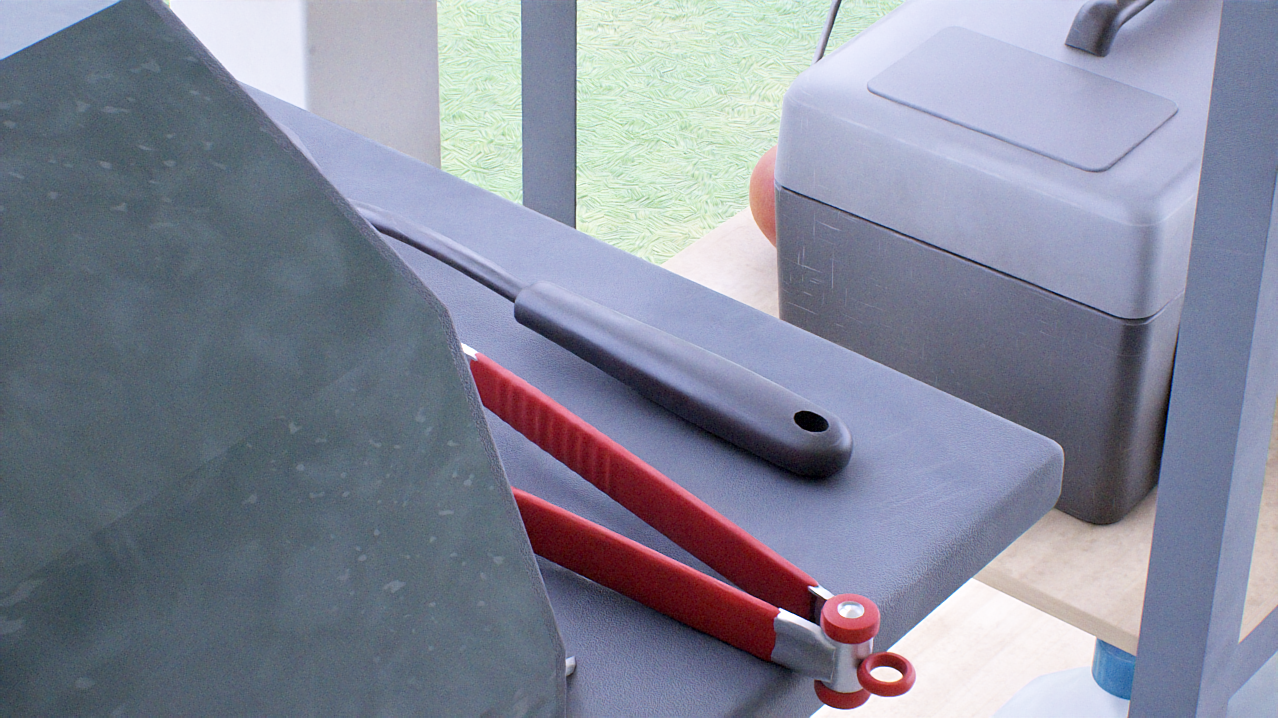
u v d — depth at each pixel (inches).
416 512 27.11
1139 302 55.35
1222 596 54.54
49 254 25.97
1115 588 57.06
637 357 37.54
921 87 57.82
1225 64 49.07
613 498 35.99
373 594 26.76
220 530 25.55
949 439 37.28
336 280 27.04
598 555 34.53
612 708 33.17
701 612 34.00
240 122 27.60
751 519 35.93
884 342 59.51
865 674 33.04
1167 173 55.53
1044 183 55.50
